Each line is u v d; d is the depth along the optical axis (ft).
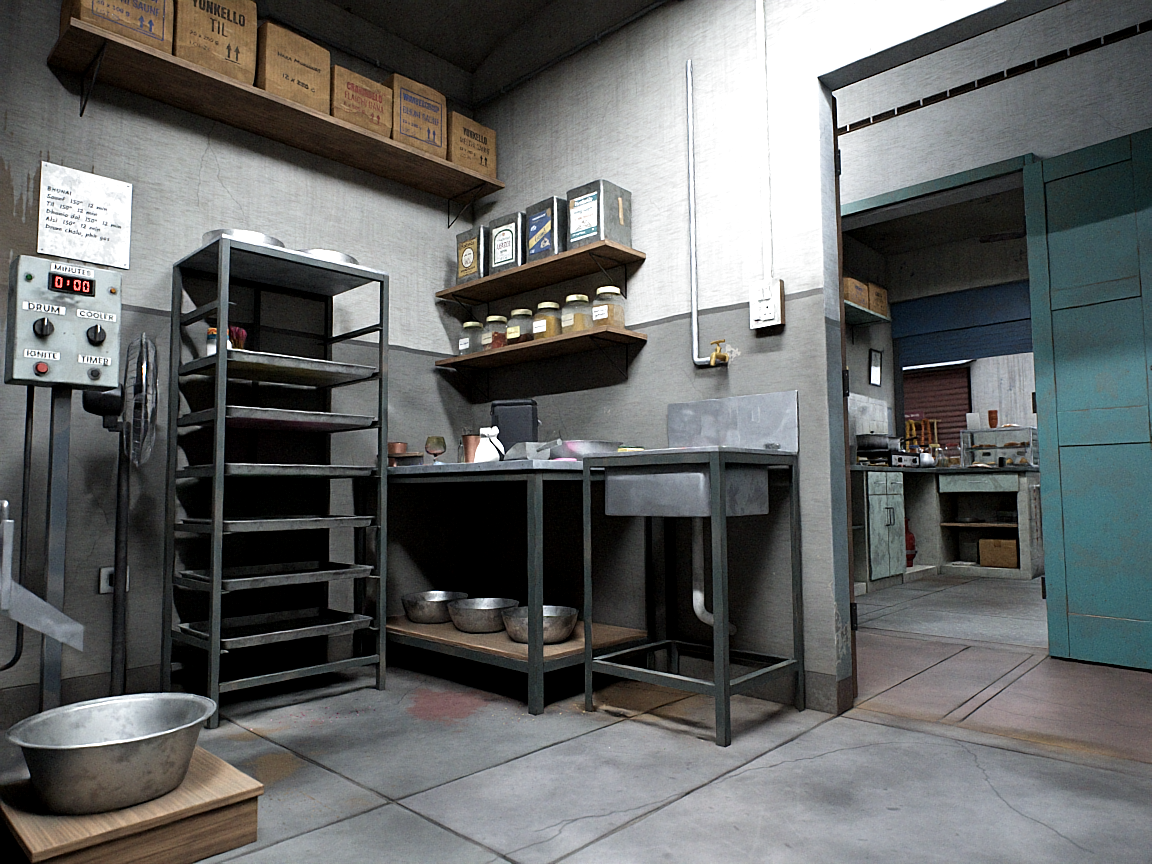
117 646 7.278
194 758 5.458
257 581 7.782
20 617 4.402
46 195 7.829
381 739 6.958
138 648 8.239
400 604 10.702
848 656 7.828
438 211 11.589
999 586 17.238
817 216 7.976
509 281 10.525
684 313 9.117
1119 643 9.334
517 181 11.363
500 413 9.138
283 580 7.987
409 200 11.207
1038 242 10.220
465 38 11.569
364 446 10.426
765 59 8.464
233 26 8.436
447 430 11.481
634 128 9.805
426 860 4.656
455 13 11.080
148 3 7.796
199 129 9.030
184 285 8.808
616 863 4.601
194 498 8.758
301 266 8.668
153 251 8.581
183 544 8.641
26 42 7.784
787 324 8.164
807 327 7.999
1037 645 10.775
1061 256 10.018
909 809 5.323
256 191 9.504
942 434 33.330
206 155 9.074
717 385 8.745
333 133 9.525
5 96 7.628
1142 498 9.232
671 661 8.907
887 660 9.958
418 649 10.878
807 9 8.170
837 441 7.926
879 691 8.443
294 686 8.902
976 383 32.246
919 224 20.492
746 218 8.578
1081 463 9.746
